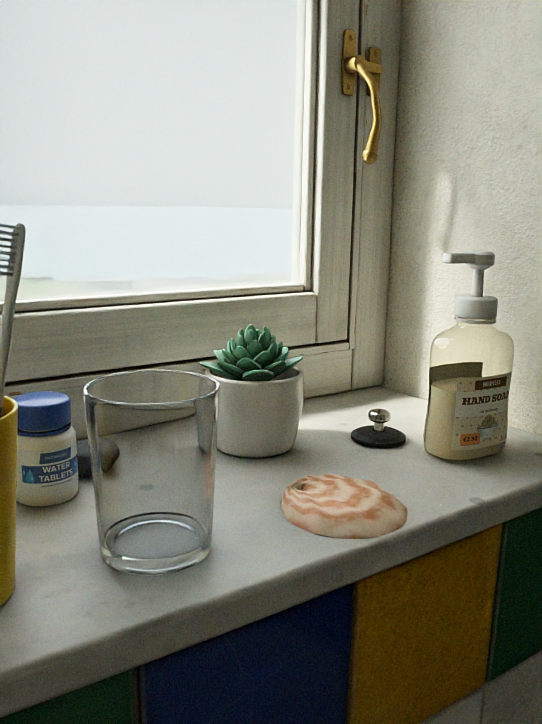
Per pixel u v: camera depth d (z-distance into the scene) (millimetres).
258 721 408
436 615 493
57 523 436
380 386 788
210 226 648
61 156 556
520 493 502
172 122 606
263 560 396
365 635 451
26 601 349
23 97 530
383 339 777
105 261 595
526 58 597
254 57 640
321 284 710
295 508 446
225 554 402
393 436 592
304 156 689
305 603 412
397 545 430
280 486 502
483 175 649
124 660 328
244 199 663
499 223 641
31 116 536
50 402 455
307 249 705
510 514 498
